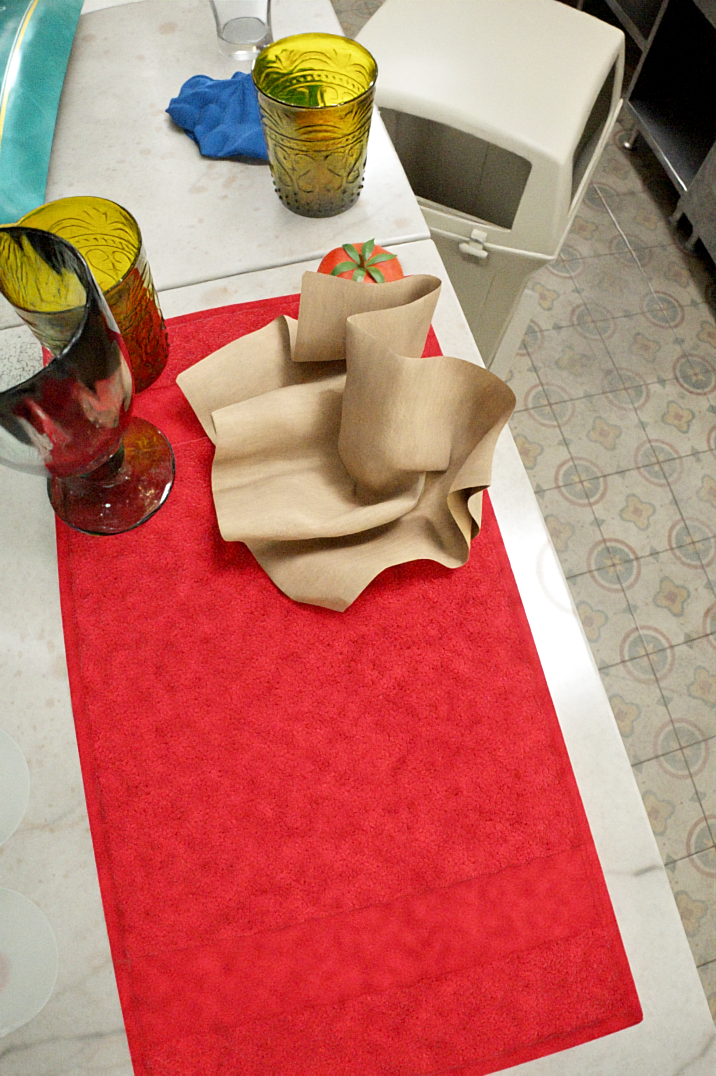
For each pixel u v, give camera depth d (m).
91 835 0.327
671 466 1.475
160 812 0.332
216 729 0.347
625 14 1.707
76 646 0.359
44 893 0.320
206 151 0.481
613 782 0.348
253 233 0.465
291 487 0.363
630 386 1.542
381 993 0.307
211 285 0.448
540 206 0.890
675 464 1.477
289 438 0.381
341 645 0.364
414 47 0.870
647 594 1.372
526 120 0.837
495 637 0.369
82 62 0.530
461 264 1.073
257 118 0.486
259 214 0.471
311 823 0.333
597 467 1.467
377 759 0.345
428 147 1.286
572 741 0.355
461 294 1.145
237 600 0.371
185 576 0.374
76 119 0.504
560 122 0.841
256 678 0.357
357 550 0.363
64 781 0.339
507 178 1.274
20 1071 0.290
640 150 1.823
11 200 0.416
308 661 0.361
